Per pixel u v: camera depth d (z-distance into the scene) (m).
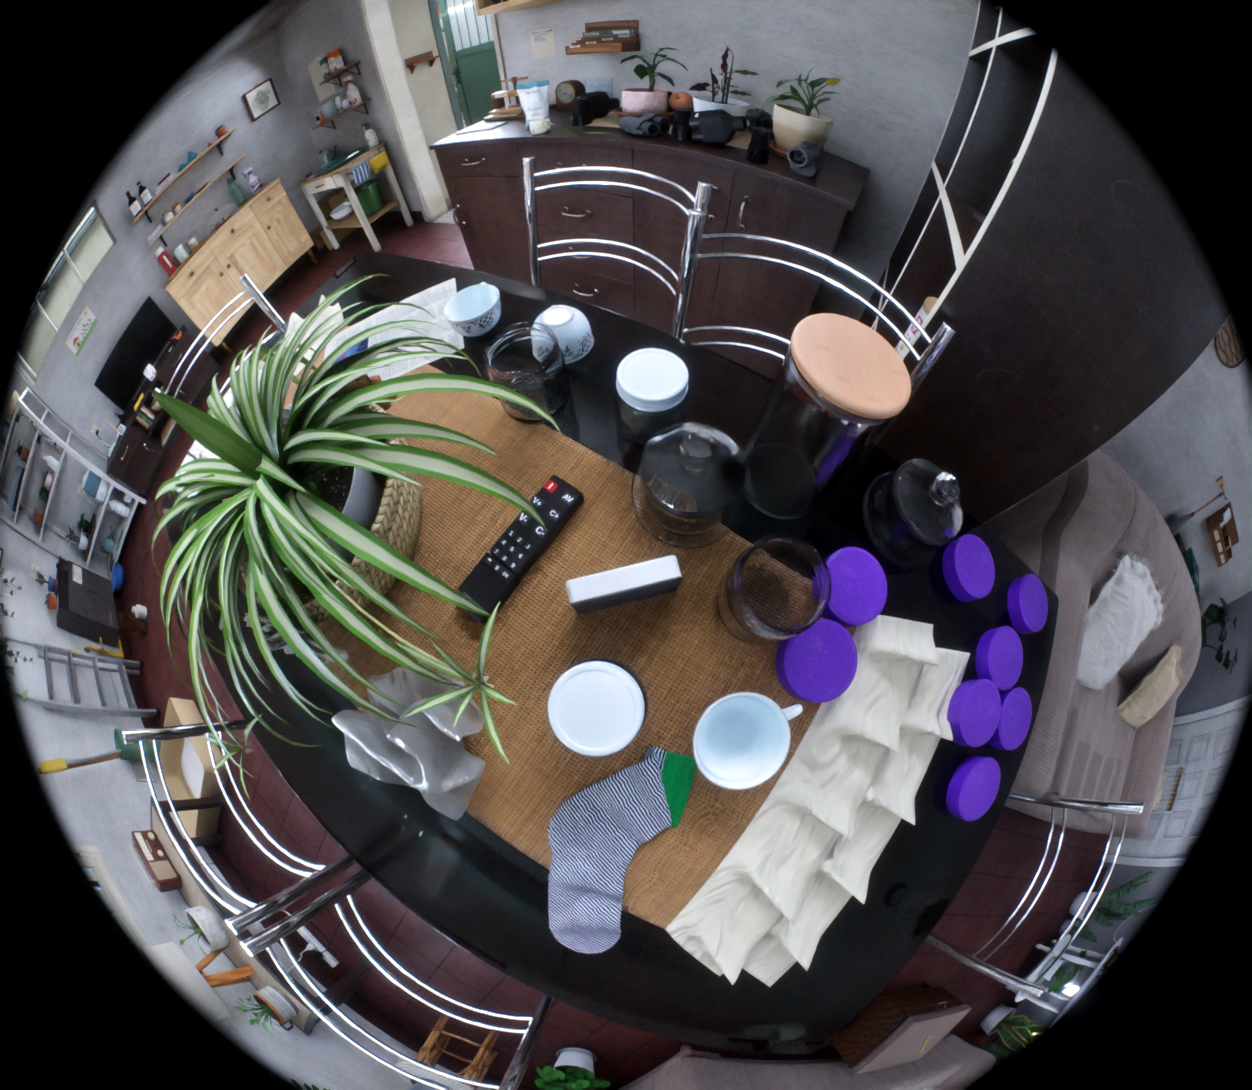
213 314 1.368
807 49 0.464
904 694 0.346
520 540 0.396
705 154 0.695
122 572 1.136
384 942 0.718
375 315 0.565
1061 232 0.153
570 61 0.773
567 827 0.319
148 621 1.081
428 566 0.409
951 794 0.297
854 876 0.272
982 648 0.350
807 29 0.383
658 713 0.359
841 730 0.337
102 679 0.600
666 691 0.366
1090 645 0.514
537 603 0.395
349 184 1.359
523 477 0.442
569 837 0.315
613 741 0.269
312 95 0.814
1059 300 0.223
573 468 0.444
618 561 0.408
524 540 0.397
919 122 0.507
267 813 0.854
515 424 0.466
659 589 0.368
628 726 0.272
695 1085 0.314
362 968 0.578
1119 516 0.428
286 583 0.204
